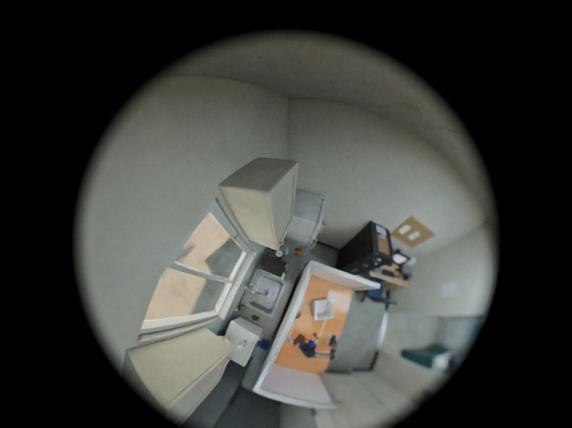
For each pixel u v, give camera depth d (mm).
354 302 1899
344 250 2120
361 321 1663
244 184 421
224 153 371
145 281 185
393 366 631
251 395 758
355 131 552
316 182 1269
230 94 174
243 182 431
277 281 1376
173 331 300
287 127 723
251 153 540
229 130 310
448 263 580
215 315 785
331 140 731
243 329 819
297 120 652
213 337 513
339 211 1526
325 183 1225
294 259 1484
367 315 1711
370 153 655
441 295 555
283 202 620
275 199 465
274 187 405
